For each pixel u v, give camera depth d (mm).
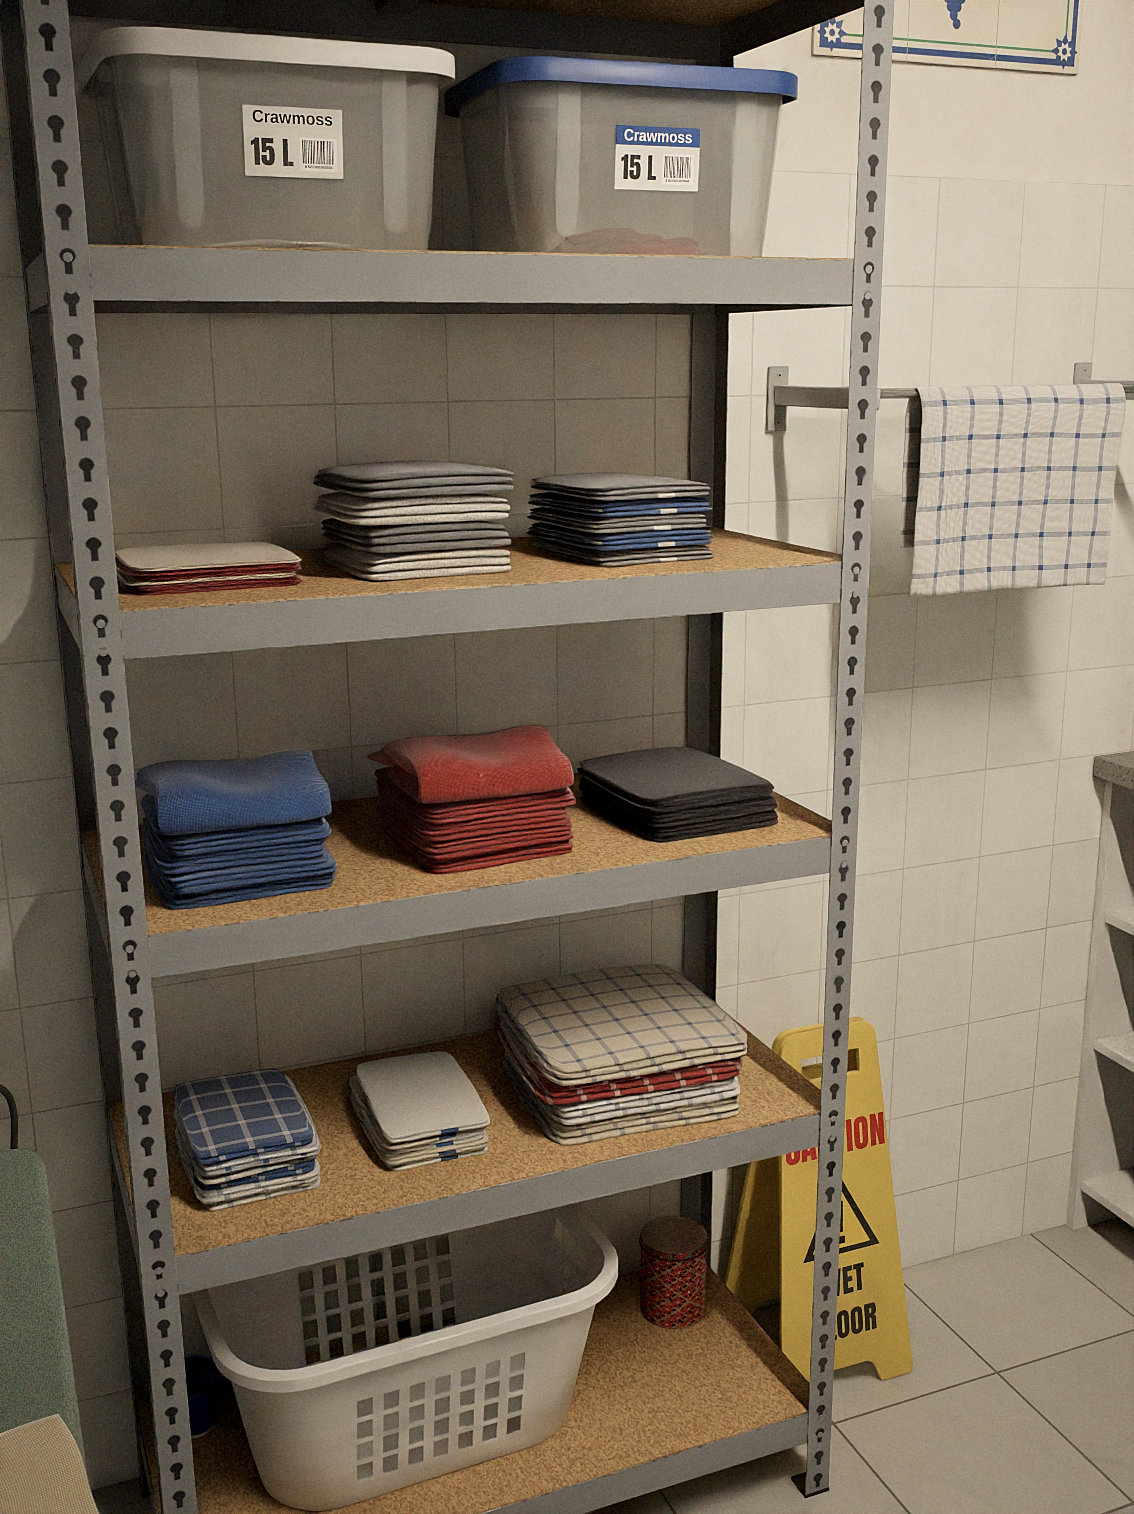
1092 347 2310
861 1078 2278
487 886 1684
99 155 1722
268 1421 1825
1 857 1867
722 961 2319
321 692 1973
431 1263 2173
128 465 1814
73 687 1845
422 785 1689
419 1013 2141
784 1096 1987
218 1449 2003
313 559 1812
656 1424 2043
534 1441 1998
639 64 1587
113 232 1747
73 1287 2039
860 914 2400
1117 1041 2628
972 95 2140
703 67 1612
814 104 2052
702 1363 2165
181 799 1592
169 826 1584
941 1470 2147
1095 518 2077
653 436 2067
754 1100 1977
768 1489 2114
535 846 1763
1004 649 2384
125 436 1805
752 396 2110
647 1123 1896
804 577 1745
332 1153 1854
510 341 1958
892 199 2120
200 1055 2029
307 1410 1810
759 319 2086
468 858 1733
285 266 1443
